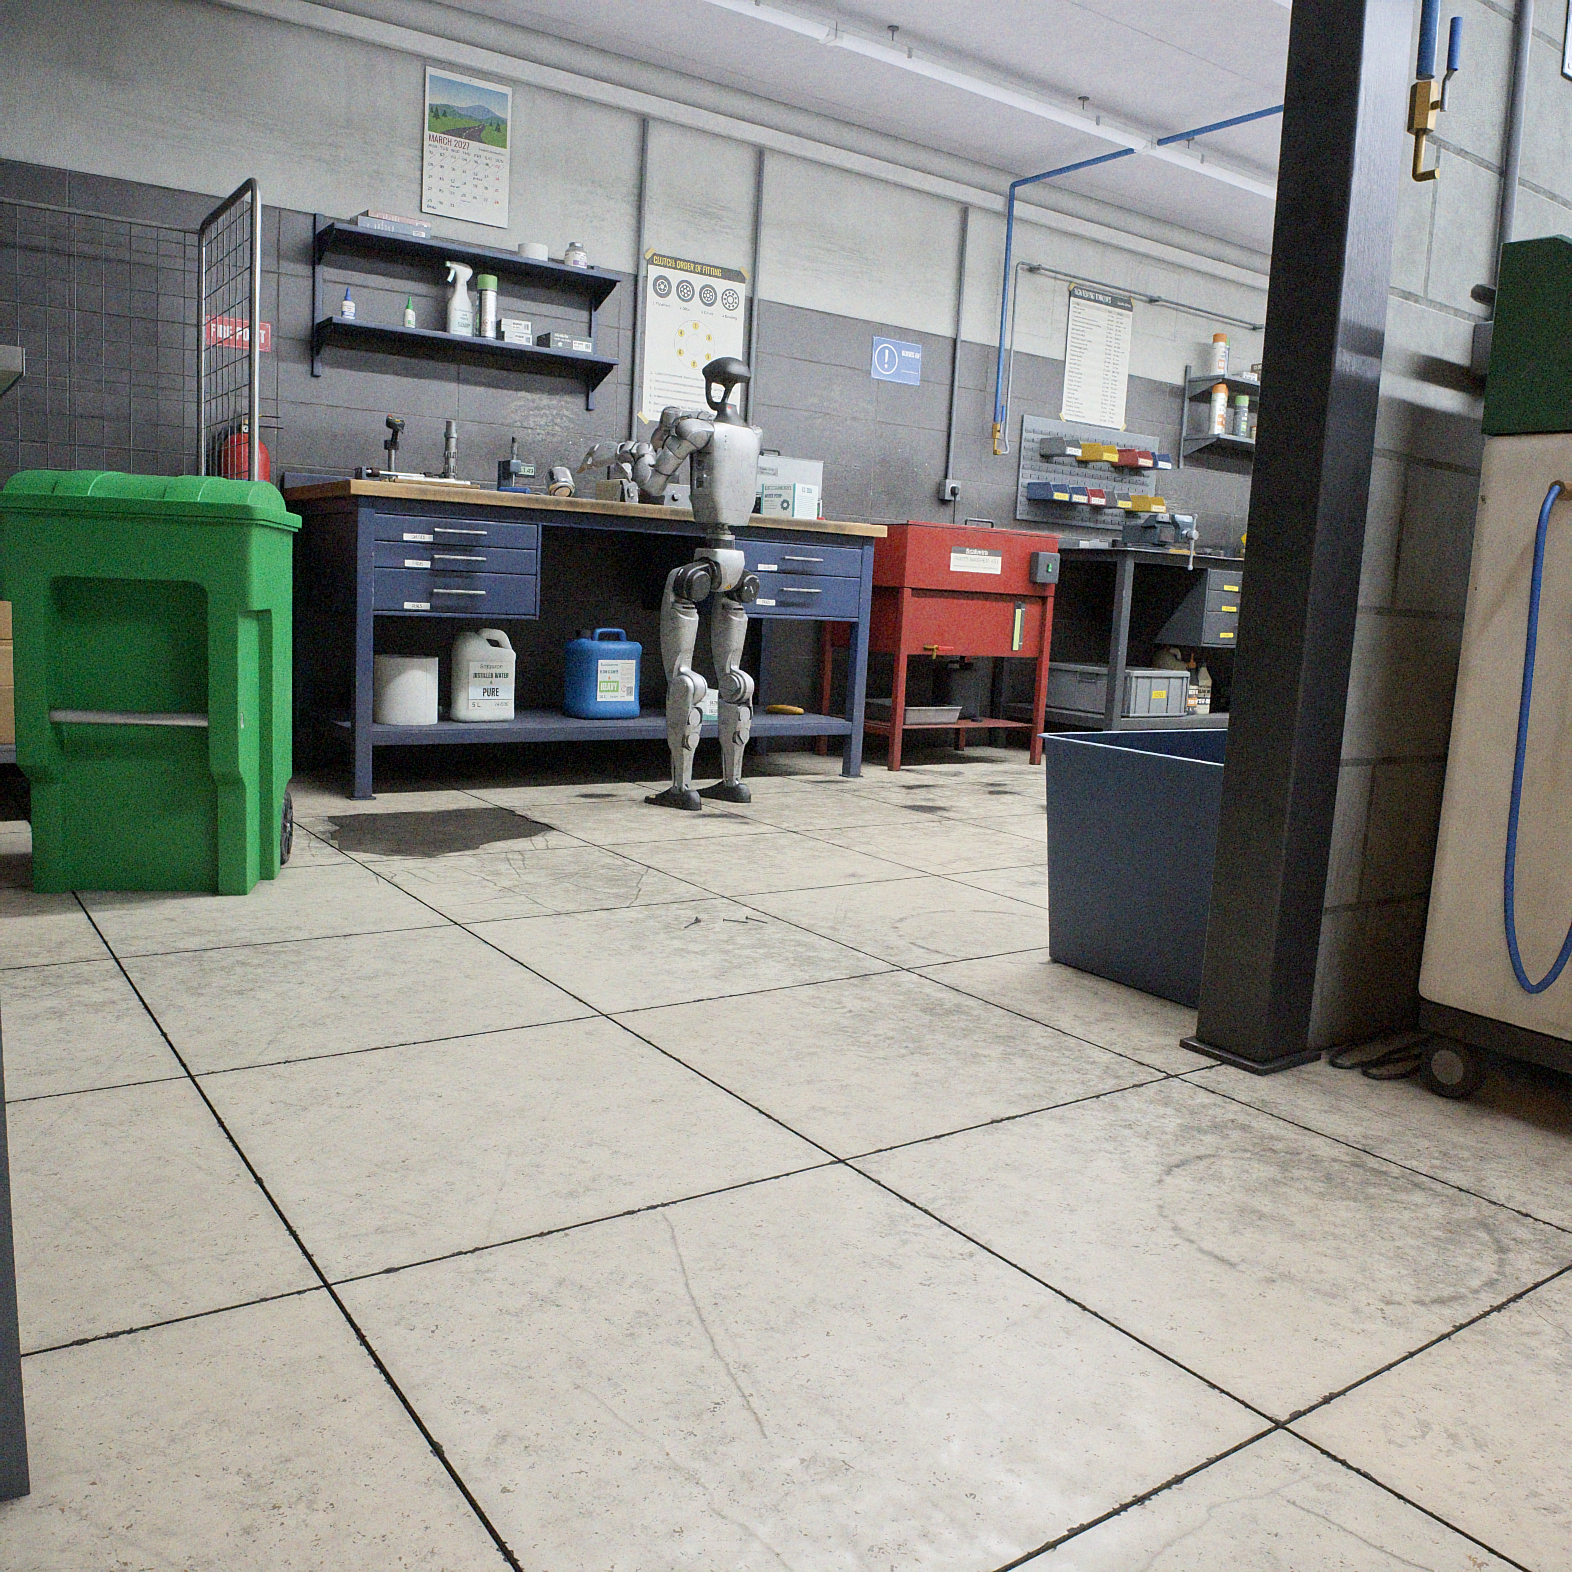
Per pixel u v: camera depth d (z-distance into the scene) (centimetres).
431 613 388.7
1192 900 222.0
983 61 454.6
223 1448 99.0
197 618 260.3
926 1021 211.1
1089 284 610.7
